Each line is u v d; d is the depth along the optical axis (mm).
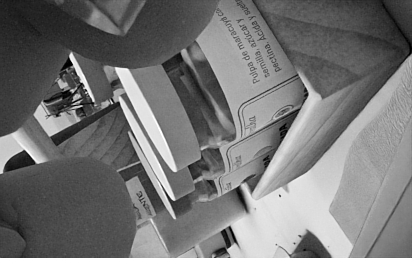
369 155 405
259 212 841
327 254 630
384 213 269
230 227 1162
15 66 76
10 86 77
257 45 311
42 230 92
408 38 300
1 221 89
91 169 102
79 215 96
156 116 304
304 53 295
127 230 102
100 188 101
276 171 435
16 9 74
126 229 102
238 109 317
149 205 664
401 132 348
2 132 81
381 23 300
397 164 282
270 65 314
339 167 476
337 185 501
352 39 297
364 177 431
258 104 320
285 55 315
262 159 483
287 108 335
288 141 364
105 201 100
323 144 437
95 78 456
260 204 809
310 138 380
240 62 310
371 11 301
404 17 295
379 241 262
